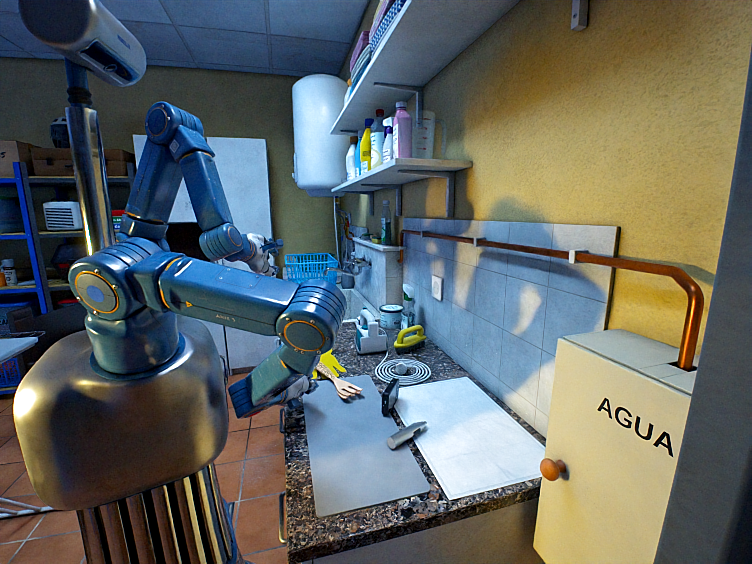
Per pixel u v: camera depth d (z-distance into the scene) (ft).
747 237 0.392
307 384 2.760
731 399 0.416
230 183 8.820
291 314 1.628
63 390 1.826
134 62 2.190
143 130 9.357
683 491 0.475
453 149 3.765
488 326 3.261
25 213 7.747
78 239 9.416
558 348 1.844
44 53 8.120
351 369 3.807
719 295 0.423
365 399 3.163
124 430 1.967
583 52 2.083
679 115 1.595
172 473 2.169
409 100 4.908
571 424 1.781
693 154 1.551
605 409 1.574
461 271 3.702
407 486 2.139
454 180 3.767
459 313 3.803
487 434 2.655
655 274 1.762
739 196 0.397
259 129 10.162
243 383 2.306
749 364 0.396
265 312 1.677
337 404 3.082
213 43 8.019
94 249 2.156
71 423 1.828
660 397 1.327
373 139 4.814
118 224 8.519
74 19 1.712
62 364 1.943
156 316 1.977
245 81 9.815
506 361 3.017
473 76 3.285
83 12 1.713
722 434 0.426
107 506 2.109
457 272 3.790
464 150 3.543
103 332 1.797
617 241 1.945
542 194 2.517
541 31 2.401
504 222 2.926
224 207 2.520
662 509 1.332
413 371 3.747
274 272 3.096
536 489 2.136
